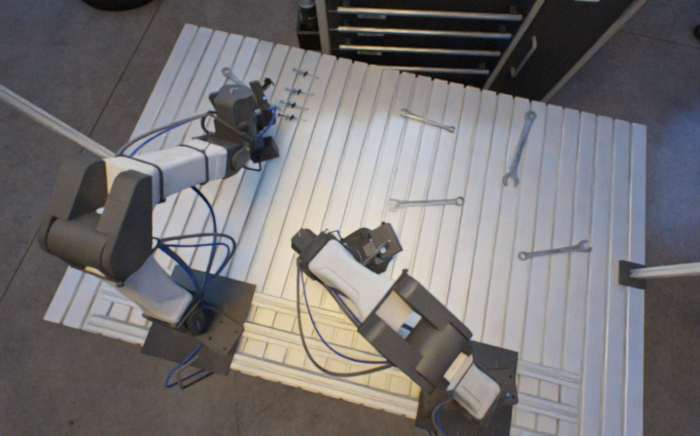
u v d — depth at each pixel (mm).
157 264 462
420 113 884
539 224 809
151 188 374
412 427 1310
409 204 809
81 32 1773
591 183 842
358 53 1107
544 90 1268
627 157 863
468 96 901
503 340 737
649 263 1506
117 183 350
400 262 777
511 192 830
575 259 788
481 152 857
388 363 440
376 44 1066
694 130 1695
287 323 736
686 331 1431
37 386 1320
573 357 730
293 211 804
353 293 420
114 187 350
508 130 890
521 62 1076
